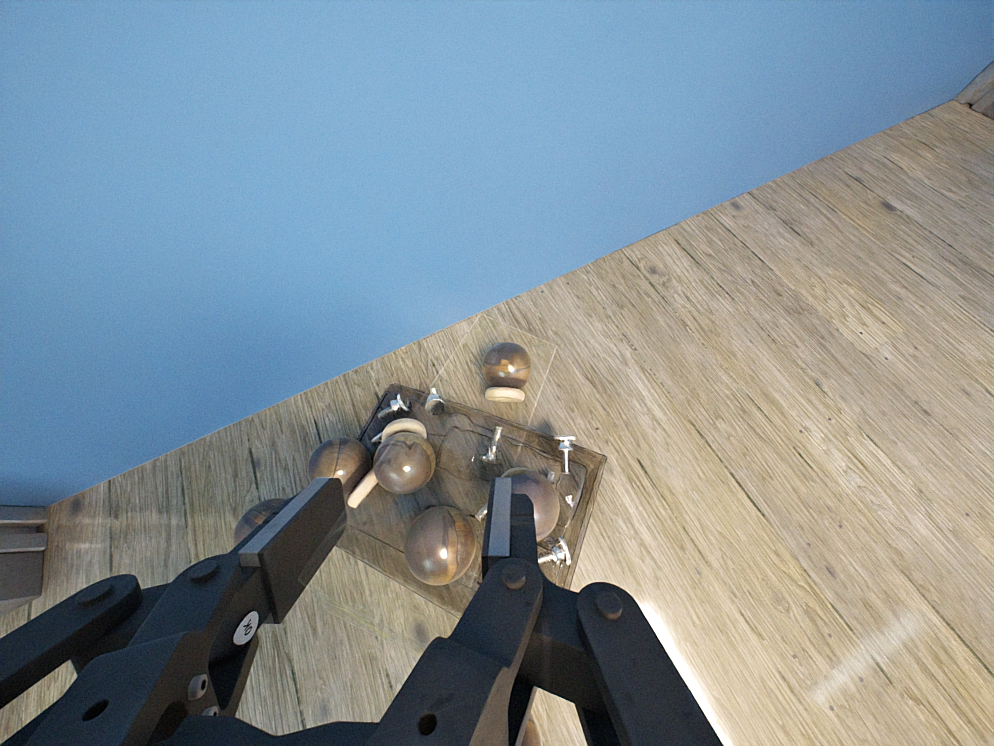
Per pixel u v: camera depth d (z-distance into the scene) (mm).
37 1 113
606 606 64
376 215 232
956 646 250
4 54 118
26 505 308
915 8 306
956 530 280
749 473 305
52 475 292
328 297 271
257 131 167
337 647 268
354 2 146
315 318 283
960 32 368
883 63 351
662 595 272
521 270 358
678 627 263
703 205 420
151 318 219
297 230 216
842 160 458
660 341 362
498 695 51
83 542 309
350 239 238
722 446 316
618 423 329
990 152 450
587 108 238
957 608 259
